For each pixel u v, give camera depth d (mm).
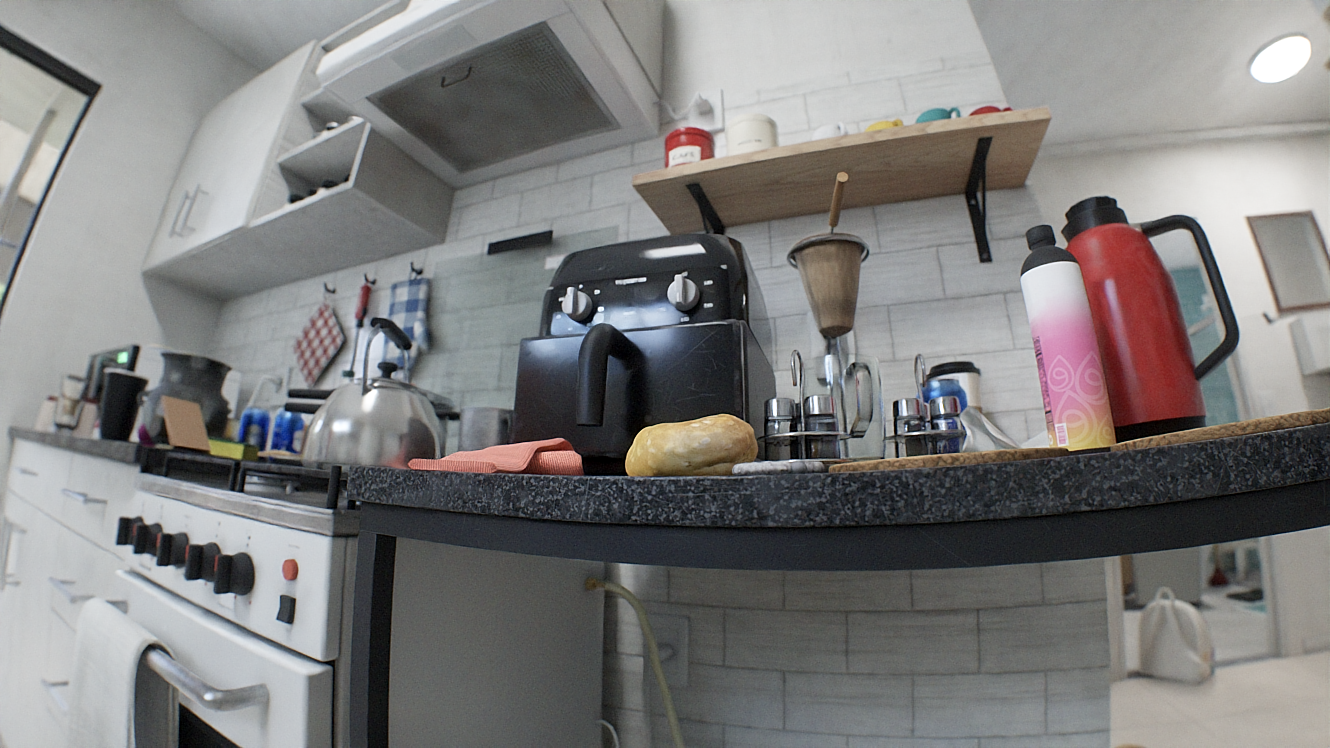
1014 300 801
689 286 569
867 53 1055
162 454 633
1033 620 651
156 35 1468
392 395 588
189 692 330
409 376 1222
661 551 313
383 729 358
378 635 377
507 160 1241
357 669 364
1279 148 1927
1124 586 2930
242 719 369
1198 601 2292
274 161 1265
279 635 397
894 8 1067
